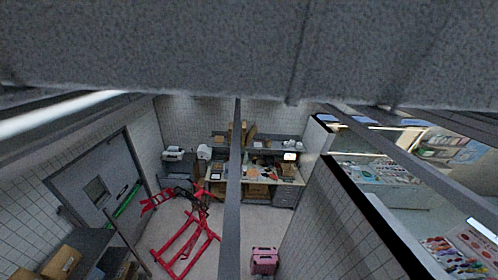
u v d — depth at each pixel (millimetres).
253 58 432
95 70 458
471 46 406
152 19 390
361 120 2939
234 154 836
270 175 3049
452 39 398
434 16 375
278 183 2947
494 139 1215
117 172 2178
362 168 3465
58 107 1830
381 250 737
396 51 415
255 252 2239
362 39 403
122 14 386
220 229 2991
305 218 1510
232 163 769
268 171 3204
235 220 516
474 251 1836
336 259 1042
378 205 1430
